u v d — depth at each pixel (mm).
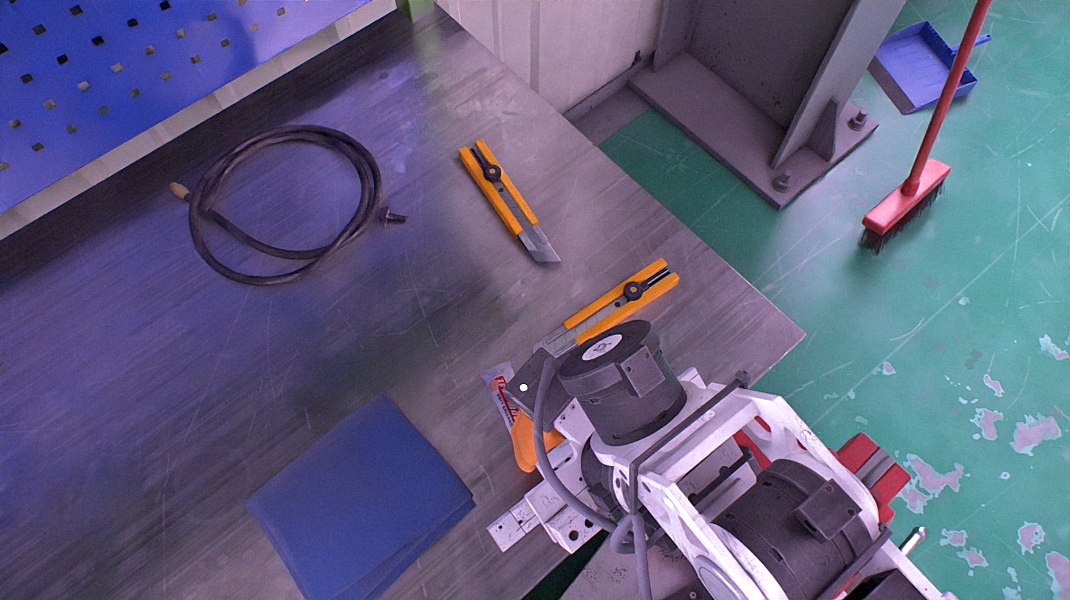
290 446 735
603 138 1925
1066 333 1676
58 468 726
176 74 811
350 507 702
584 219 852
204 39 804
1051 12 2120
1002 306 1707
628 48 1912
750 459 415
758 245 1781
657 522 402
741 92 1950
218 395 759
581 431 501
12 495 715
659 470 355
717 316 797
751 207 1830
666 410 396
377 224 850
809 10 1618
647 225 848
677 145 1915
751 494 348
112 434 741
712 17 1865
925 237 1789
